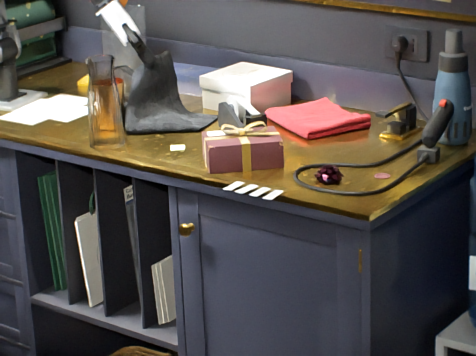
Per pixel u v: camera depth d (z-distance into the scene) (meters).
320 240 2.539
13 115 3.128
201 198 2.701
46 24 3.518
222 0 3.248
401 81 2.973
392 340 2.615
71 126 3.027
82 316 3.051
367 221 2.427
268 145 2.669
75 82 3.402
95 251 3.082
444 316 2.800
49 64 3.549
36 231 3.131
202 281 2.778
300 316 2.637
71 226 3.049
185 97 3.225
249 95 3.013
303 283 2.605
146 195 2.877
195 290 2.795
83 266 3.056
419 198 2.577
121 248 3.027
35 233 3.129
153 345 3.599
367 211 2.437
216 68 3.276
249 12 3.207
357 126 2.911
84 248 3.051
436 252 2.708
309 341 2.643
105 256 2.985
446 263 2.759
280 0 3.138
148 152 2.821
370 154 2.753
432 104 2.940
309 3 3.088
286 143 2.845
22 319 3.201
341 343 2.587
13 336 3.246
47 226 3.128
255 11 3.195
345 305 2.550
